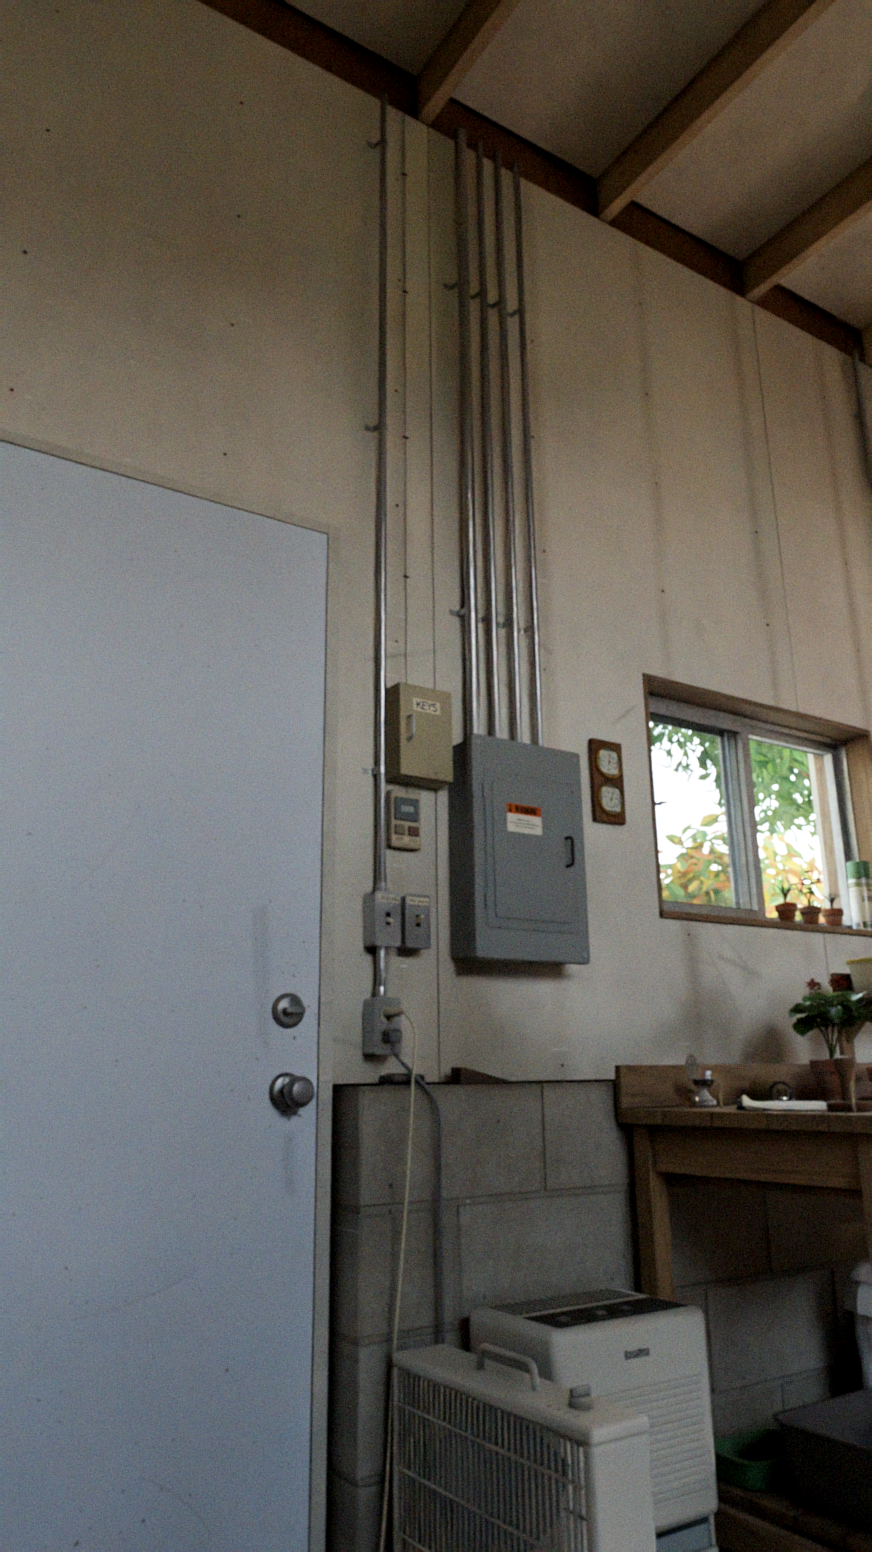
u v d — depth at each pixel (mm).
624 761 2564
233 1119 1817
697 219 3228
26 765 1772
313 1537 1724
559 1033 2259
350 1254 1816
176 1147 1754
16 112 2080
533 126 2904
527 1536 1419
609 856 2462
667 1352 1744
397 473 2392
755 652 2949
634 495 2828
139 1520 1592
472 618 2351
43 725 1804
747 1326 2216
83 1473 1568
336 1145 1911
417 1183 1883
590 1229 2060
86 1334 1614
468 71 2591
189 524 2053
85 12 2229
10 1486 1514
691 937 2543
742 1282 2244
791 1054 2635
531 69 2739
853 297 3562
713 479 3038
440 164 2725
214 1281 1735
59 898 1749
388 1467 1708
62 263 2055
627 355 2959
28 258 2017
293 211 2412
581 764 2484
